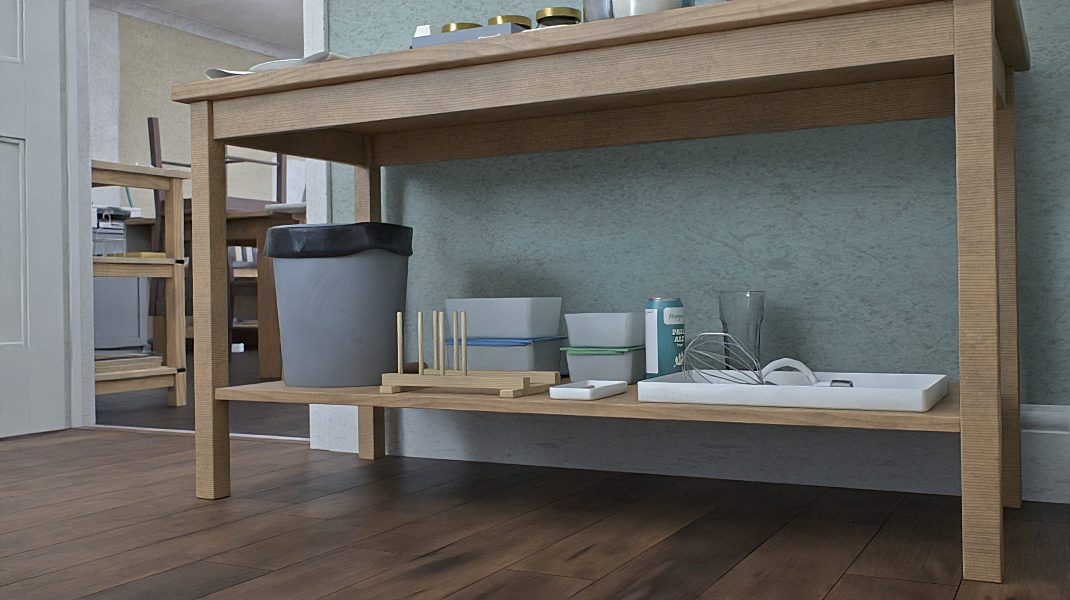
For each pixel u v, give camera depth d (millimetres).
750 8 1369
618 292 2104
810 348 1924
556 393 1569
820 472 1899
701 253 2021
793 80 1773
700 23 1402
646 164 2074
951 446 1794
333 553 1456
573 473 2071
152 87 7220
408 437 2326
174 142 7389
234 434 2727
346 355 1837
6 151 2746
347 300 1830
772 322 1957
